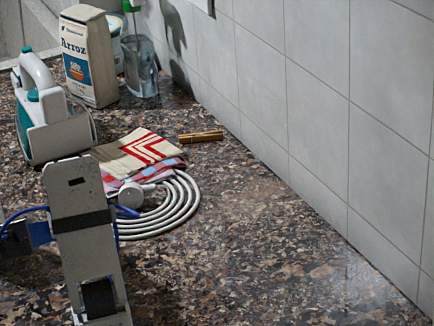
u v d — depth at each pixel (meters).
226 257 1.071
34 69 1.275
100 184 0.755
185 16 1.376
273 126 1.185
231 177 1.232
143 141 1.318
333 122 1.020
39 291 1.037
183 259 1.074
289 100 1.114
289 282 1.019
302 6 1.005
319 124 1.055
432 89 0.813
